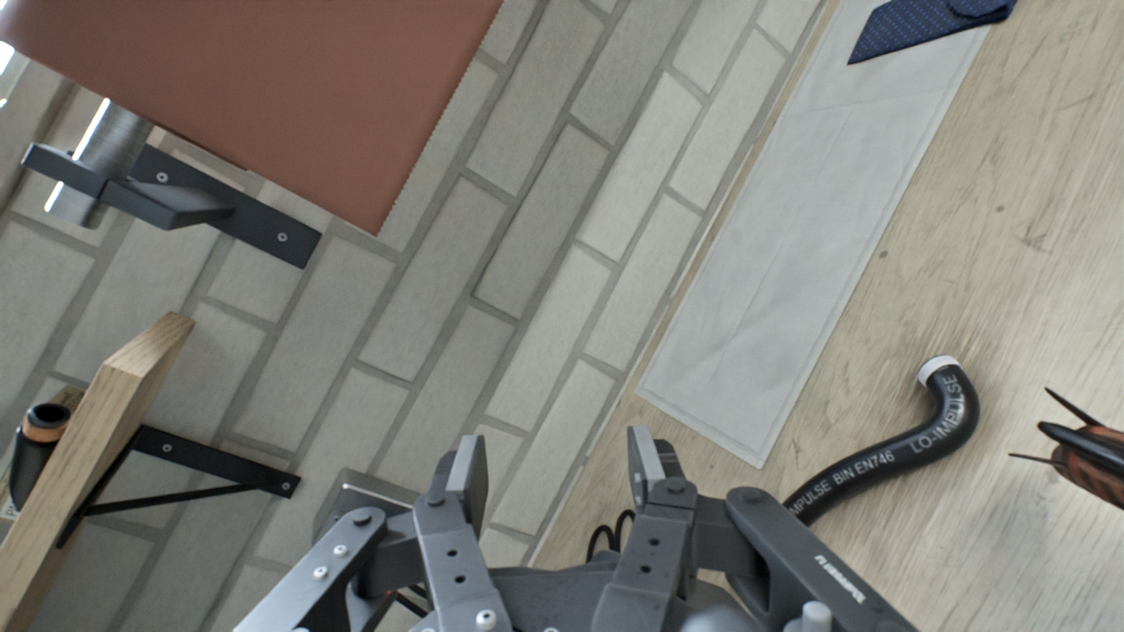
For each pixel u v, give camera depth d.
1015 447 0.357
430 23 0.300
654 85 0.678
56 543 0.378
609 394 0.726
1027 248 0.403
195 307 0.546
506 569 0.136
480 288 0.640
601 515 0.647
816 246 0.563
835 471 0.417
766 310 0.579
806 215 0.592
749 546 0.150
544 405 0.698
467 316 0.643
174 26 0.264
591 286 0.691
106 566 0.555
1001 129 0.459
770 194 0.654
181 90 0.268
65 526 0.377
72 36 0.255
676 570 0.122
